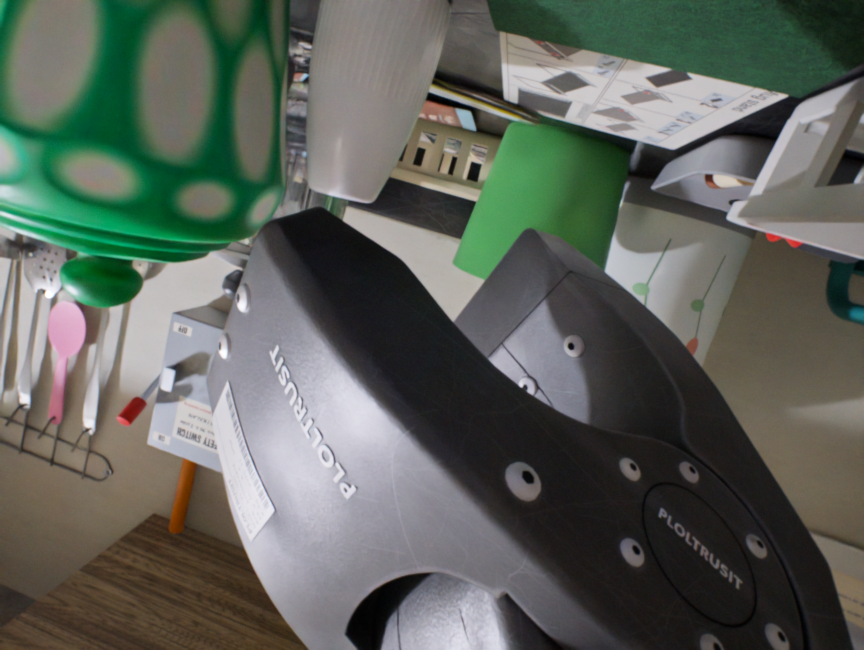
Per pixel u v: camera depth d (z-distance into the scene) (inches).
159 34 6.16
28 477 34.96
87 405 32.47
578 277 5.68
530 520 3.10
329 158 7.66
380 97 7.34
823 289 24.49
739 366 25.66
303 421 3.98
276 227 4.37
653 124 11.14
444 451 3.17
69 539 35.04
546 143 14.35
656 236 18.33
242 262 17.69
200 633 26.22
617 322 5.39
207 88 6.58
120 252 7.22
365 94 7.29
